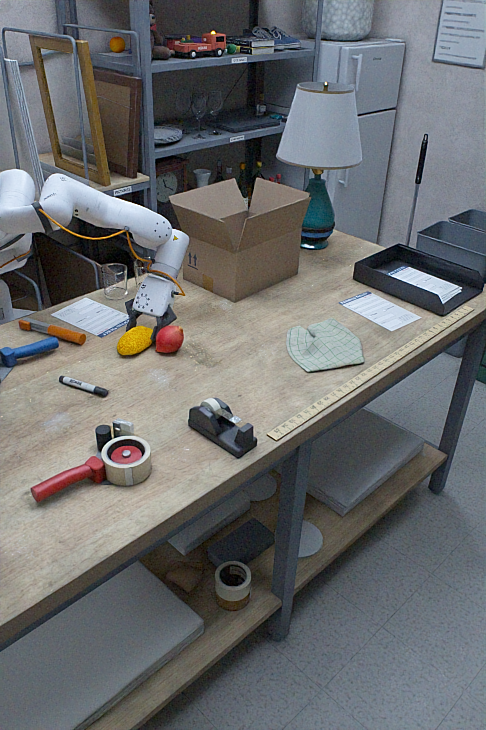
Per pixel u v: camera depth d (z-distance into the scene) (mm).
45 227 1502
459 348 3344
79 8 2787
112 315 1830
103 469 1237
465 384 2203
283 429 1400
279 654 1903
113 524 1159
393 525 2359
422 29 3438
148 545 1168
